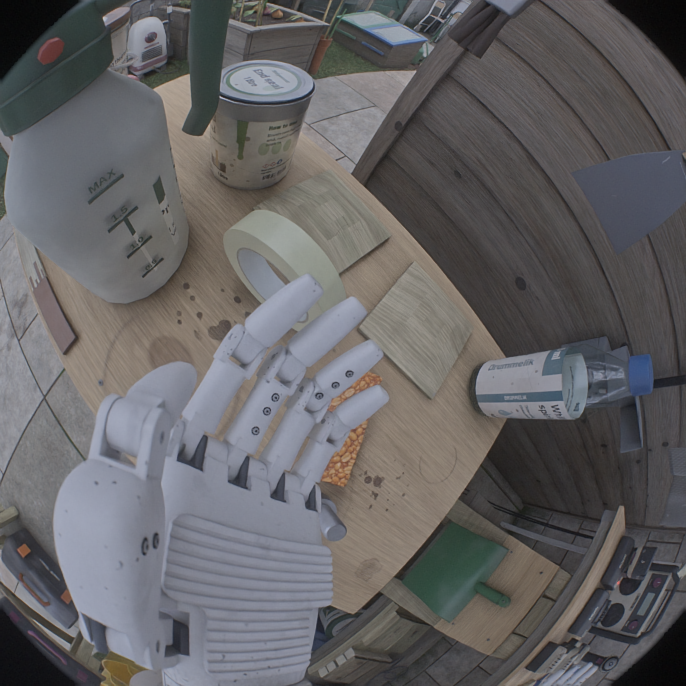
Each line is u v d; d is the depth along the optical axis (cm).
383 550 27.1
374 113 138.7
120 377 21.2
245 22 74.6
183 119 26.6
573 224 34.1
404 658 60.0
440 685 53.9
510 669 18.1
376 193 62.0
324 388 11.9
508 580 41.0
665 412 32.8
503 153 34.5
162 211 15.9
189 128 15.7
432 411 31.9
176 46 85.5
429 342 30.4
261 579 6.7
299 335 11.1
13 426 51.6
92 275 14.4
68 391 67.4
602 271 34.6
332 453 13.0
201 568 5.5
